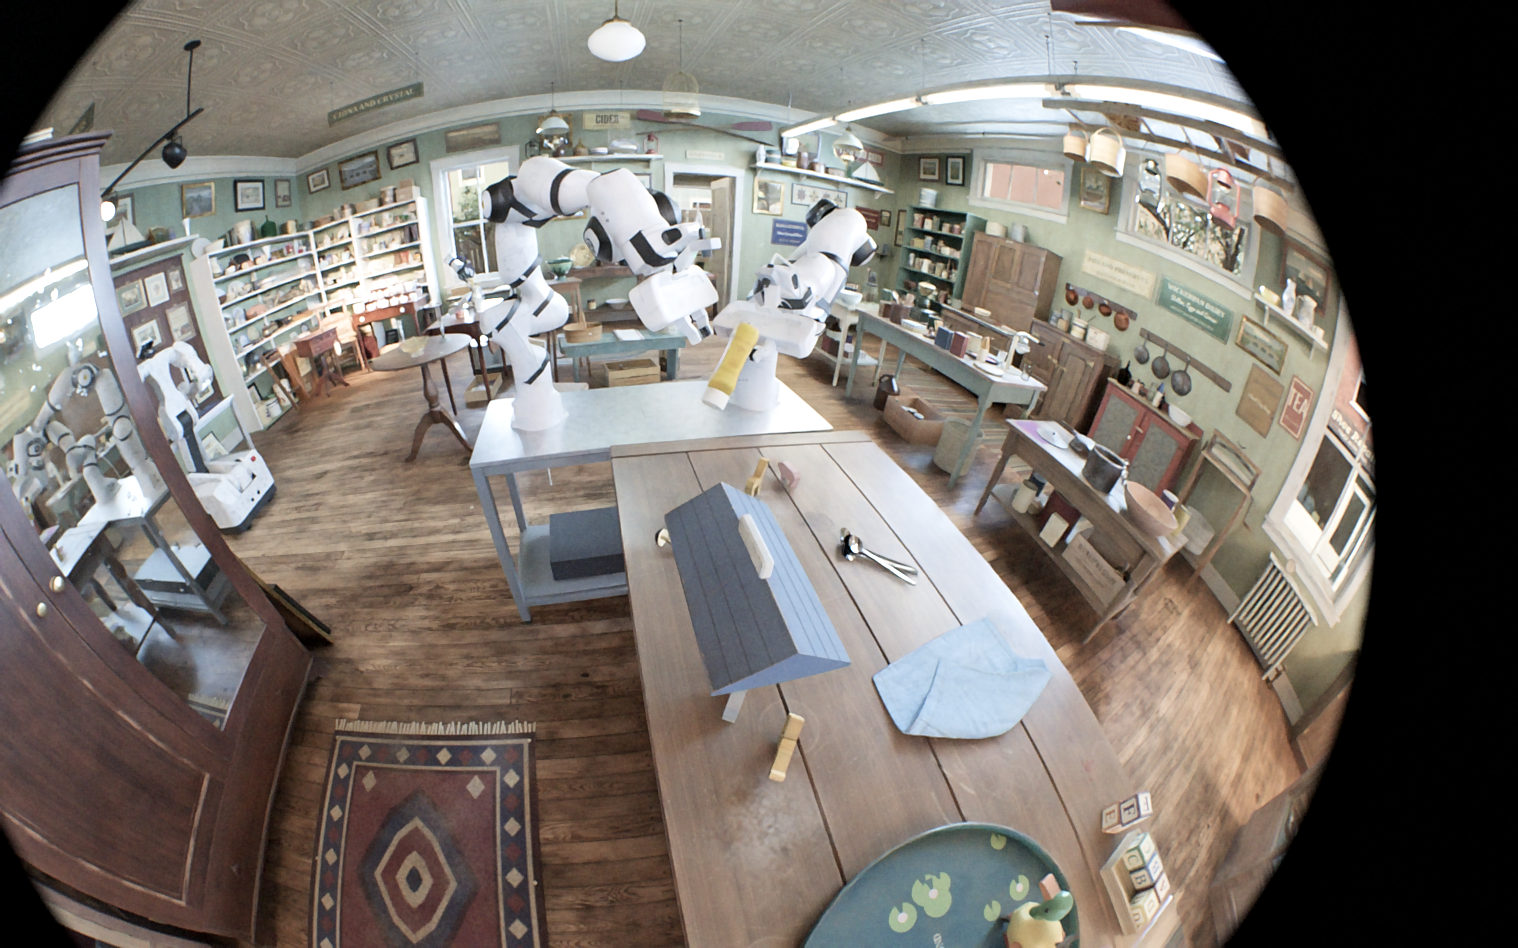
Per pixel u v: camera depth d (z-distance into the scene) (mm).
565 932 698
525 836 911
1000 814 338
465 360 4175
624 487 939
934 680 523
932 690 509
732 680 403
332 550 1817
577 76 2793
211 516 1709
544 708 1254
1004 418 3196
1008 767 389
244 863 513
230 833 525
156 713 443
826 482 954
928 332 2258
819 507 877
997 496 1833
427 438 2743
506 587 1673
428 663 1360
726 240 4917
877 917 276
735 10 1482
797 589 486
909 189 4137
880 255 5030
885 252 4866
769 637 412
